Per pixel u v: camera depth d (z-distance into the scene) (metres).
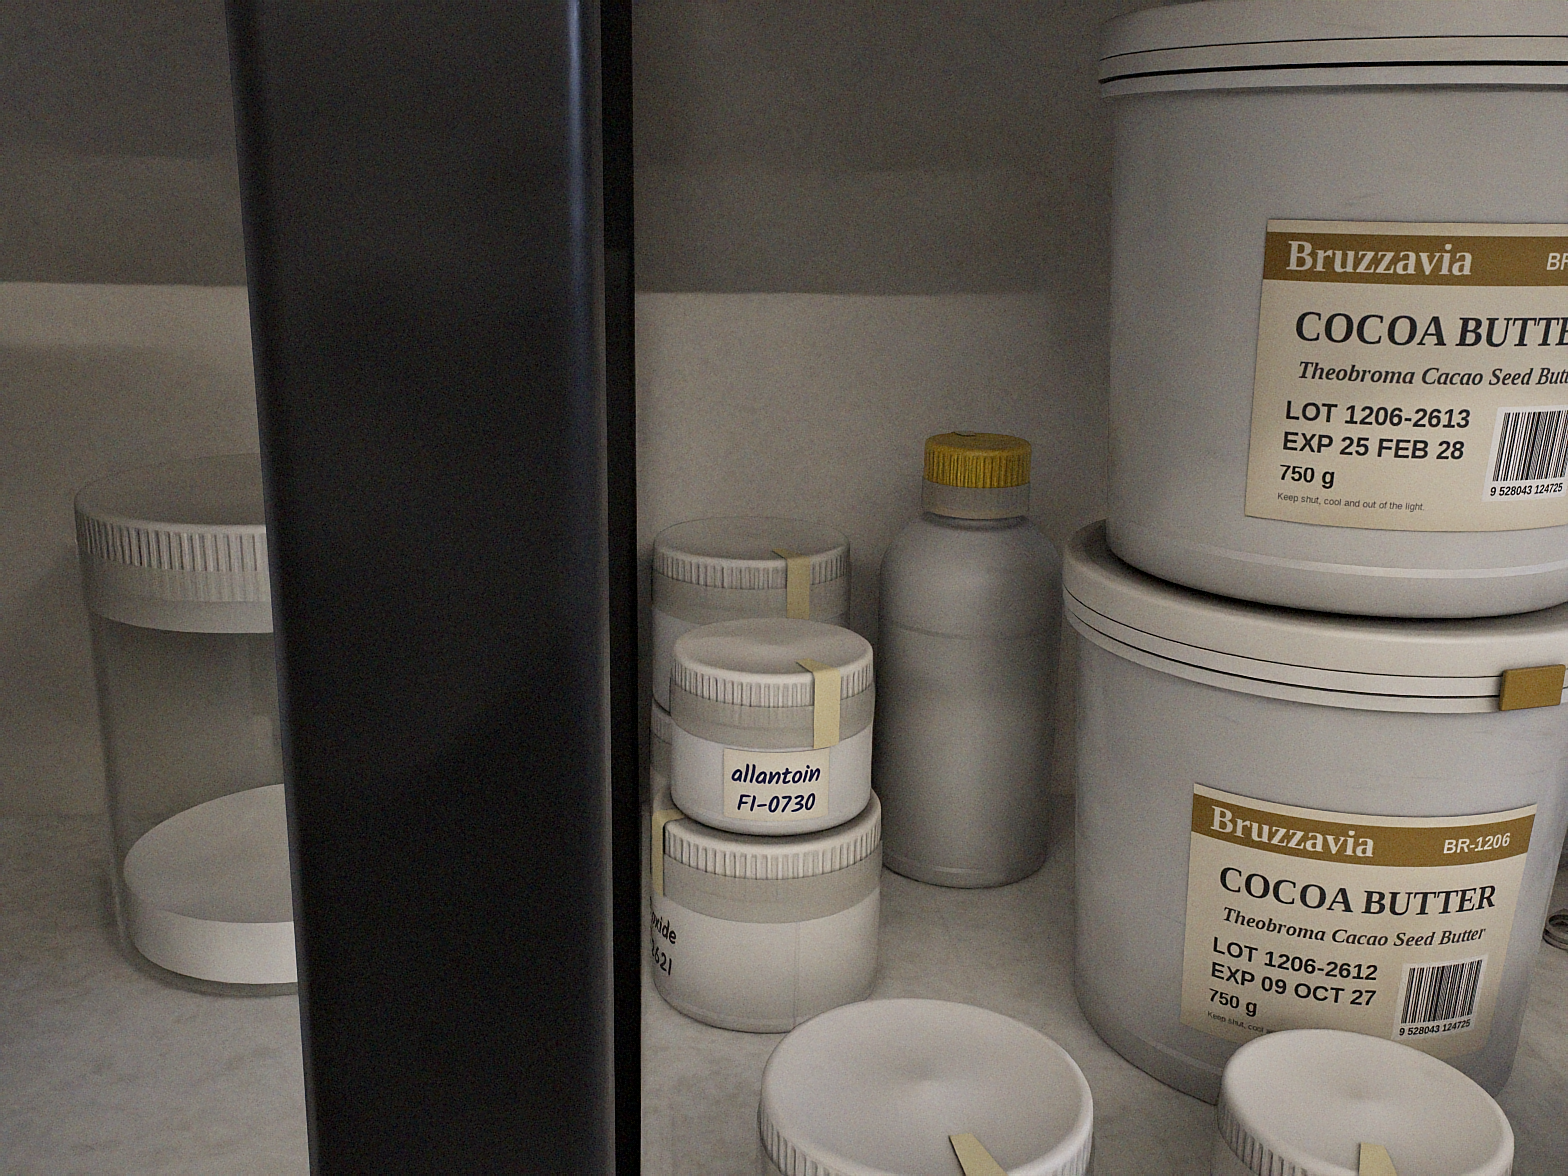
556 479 0.099
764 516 0.563
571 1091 0.111
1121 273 0.372
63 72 0.504
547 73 0.092
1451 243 0.315
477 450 0.098
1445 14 0.300
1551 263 0.318
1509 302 0.319
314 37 0.091
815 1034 0.313
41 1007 0.422
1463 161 0.310
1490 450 0.329
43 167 0.511
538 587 0.101
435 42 0.091
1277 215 0.326
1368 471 0.332
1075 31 0.528
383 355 0.096
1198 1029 0.380
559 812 0.105
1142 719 0.373
